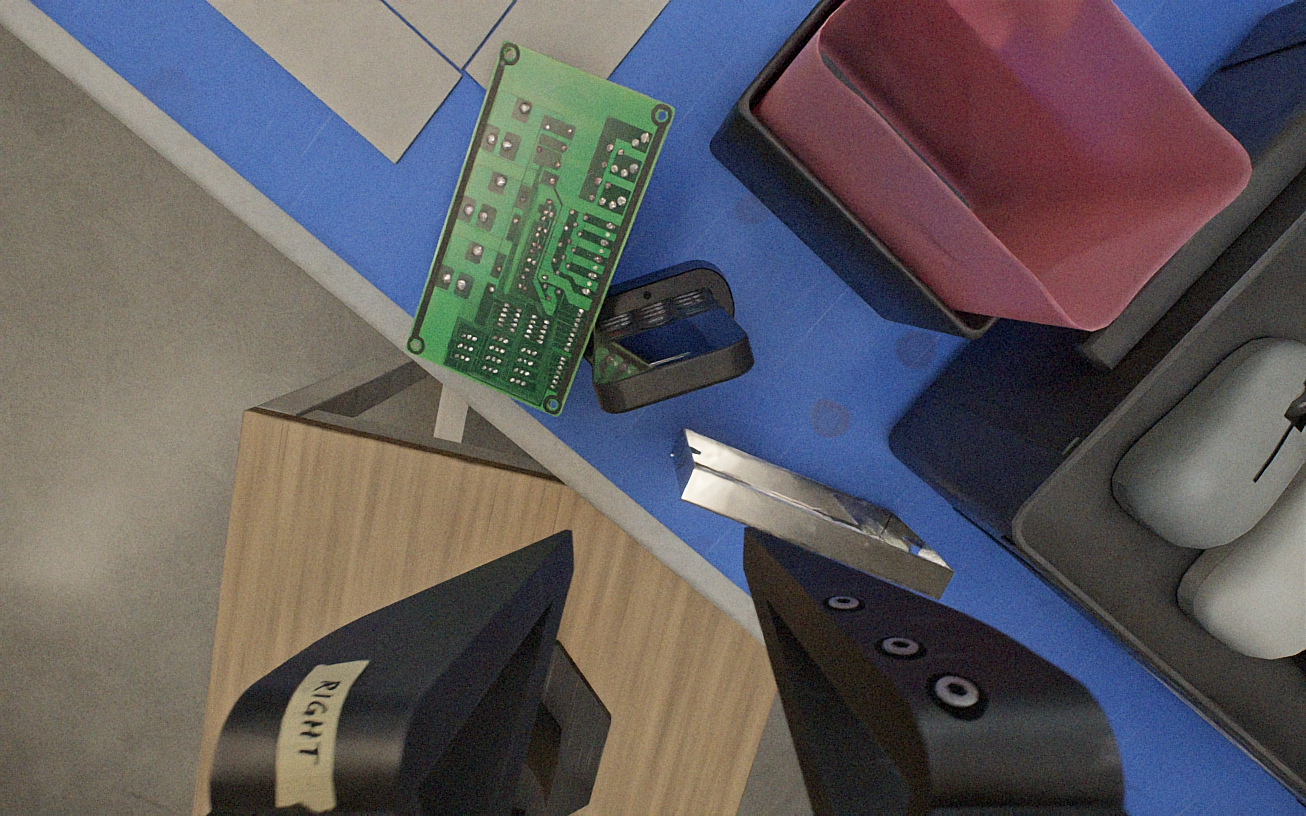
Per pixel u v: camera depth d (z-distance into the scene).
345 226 0.330
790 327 0.345
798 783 1.465
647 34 0.314
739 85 0.320
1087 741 0.065
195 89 0.315
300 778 0.065
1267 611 0.334
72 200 1.175
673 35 0.315
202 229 1.190
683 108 0.322
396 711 0.068
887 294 0.294
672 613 0.549
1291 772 0.262
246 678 0.553
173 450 1.274
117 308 1.216
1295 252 0.331
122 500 1.293
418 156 0.324
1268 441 0.316
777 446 0.359
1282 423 0.318
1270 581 0.333
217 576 1.331
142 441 1.269
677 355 0.229
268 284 1.213
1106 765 0.064
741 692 0.566
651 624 0.551
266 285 1.213
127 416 1.259
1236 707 0.386
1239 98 0.286
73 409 1.254
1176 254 0.234
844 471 0.363
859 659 0.080
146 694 1.383
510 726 0.105
